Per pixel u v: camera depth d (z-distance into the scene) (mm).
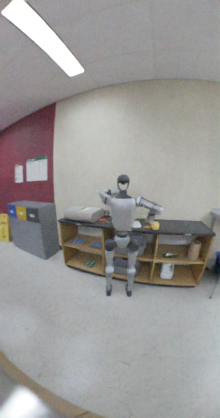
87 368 432
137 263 1479
